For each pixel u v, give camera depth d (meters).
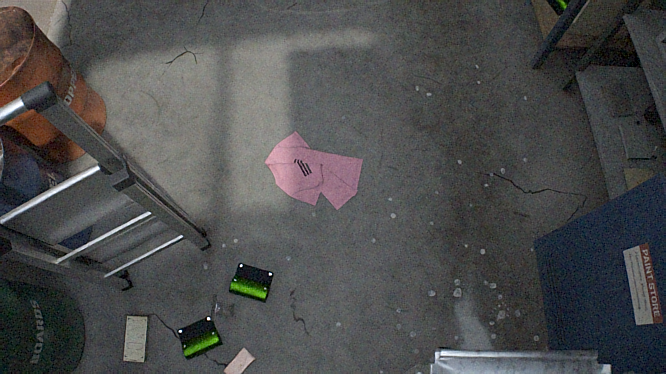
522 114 1.898
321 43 2.020
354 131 1.871
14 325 1.189
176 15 2.088
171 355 1.578
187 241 1.721
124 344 1.576
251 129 1.877
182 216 1.453
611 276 1.142
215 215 1.755
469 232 1.726
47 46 1.443
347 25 2.054
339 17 2.070
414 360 1.571
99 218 1.171
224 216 1.754
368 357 1.577
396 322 1.617
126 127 1.888
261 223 1.744
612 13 1.665
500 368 0.722
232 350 1.586
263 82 1.953
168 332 1.606
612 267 1.137
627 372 1.021
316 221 1.745
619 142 1.679
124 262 1.693
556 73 1.971
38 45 1.377
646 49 1.361
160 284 1.665
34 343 1.277
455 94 1.929
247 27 2.055
